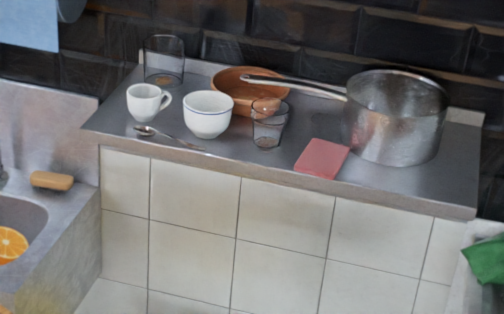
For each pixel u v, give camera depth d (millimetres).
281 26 1608
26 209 1843
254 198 1815
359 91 1540
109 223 1952
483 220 1702
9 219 1863
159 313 2048
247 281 1930
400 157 1430
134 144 1457
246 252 1891
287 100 1624
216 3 1619
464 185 1408
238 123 1530
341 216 1780
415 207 1375
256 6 1604
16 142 1891
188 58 1682
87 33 1724
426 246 1763
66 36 1740
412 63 1580
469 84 1569
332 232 1806
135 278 2013
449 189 1394
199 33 1662
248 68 1644
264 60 1651
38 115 1839
